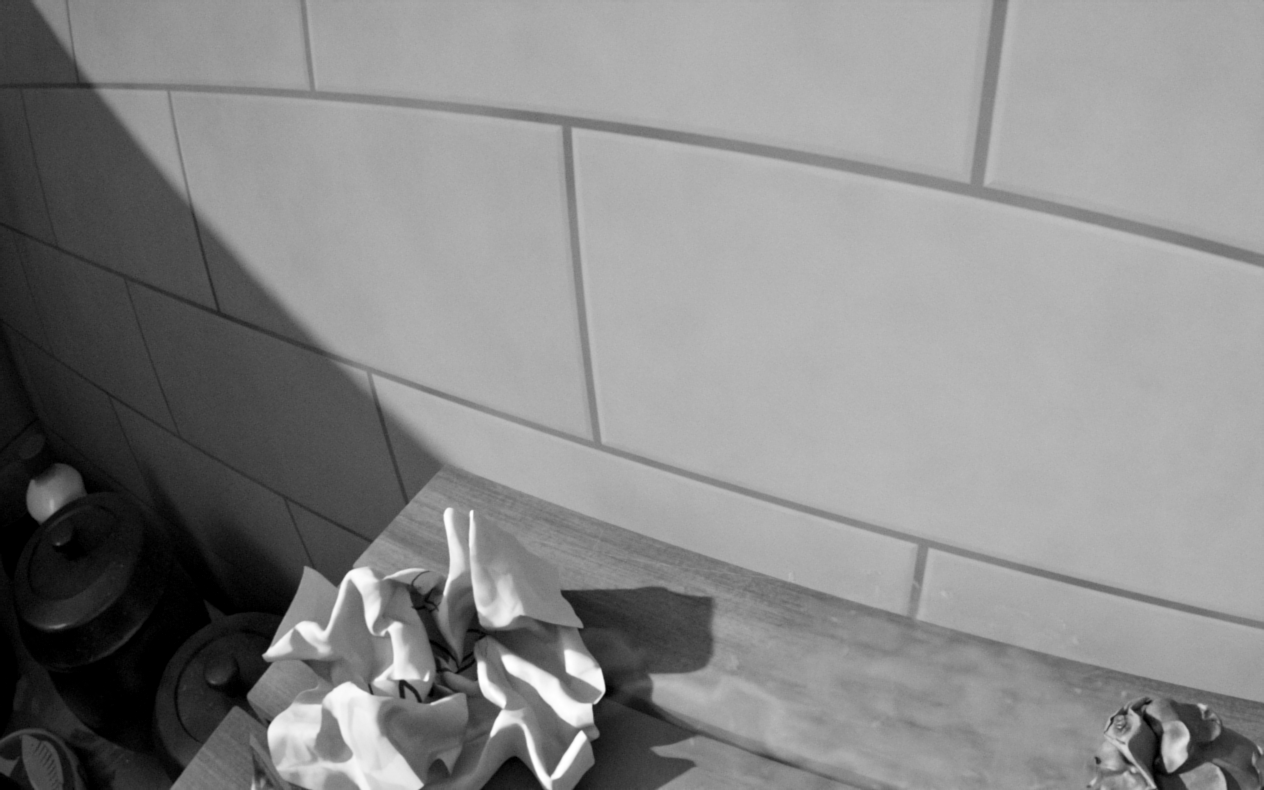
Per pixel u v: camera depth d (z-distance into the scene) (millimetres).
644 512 536
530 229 445
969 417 427
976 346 405
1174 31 306
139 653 599
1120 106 328
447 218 459
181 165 516
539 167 423
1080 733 370
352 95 433
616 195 418
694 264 427
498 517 443
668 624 401
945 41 335
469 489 456
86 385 805
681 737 354
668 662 384
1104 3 308
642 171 407
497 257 463
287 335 570
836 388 441
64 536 568
